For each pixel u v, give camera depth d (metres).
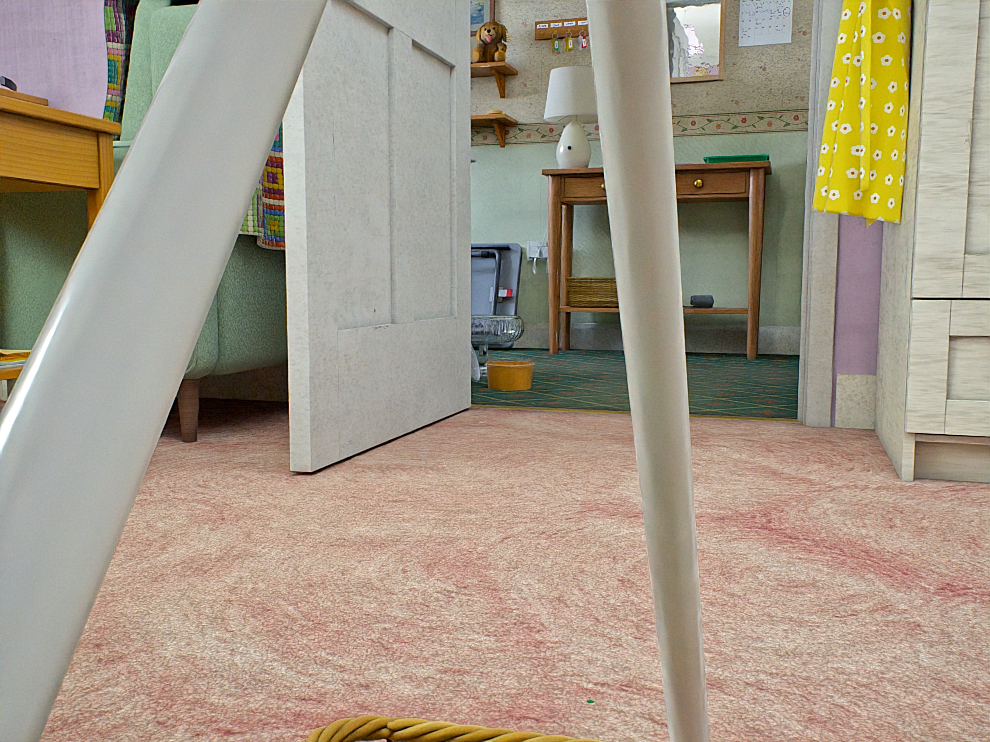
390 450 1.822
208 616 0.939
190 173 0.156
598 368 3.429
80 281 0.145
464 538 1.214
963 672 0.814
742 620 0.930
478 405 2.425
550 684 0.783
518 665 0.821
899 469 1.592
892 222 1.711
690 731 0.492
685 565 0.406
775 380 3.045
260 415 2.275
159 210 0.151
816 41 2.094
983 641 0.883
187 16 1.853
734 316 4.098
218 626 0.913
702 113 4.058
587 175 3.932
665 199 0.290
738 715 0.731
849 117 1.733
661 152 0.280
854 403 2.093
